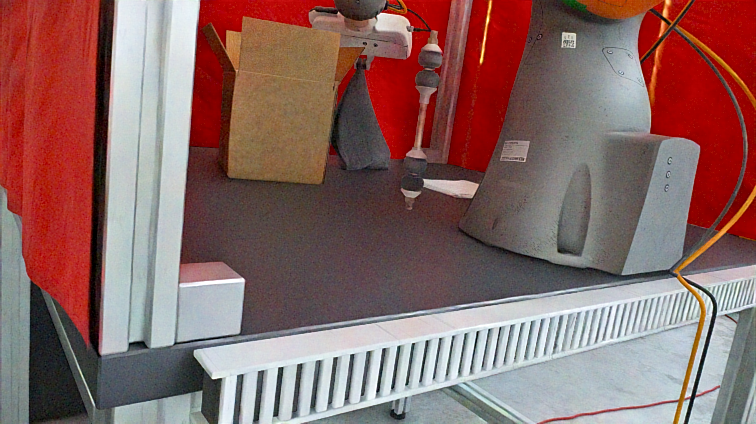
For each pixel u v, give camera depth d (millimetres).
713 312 598
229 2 1201
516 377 2087
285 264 502
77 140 317
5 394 1061
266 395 332
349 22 1130
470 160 1531
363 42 1146
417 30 1118
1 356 1043
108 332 301
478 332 435
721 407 980
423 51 793
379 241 628
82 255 316
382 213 784
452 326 420
